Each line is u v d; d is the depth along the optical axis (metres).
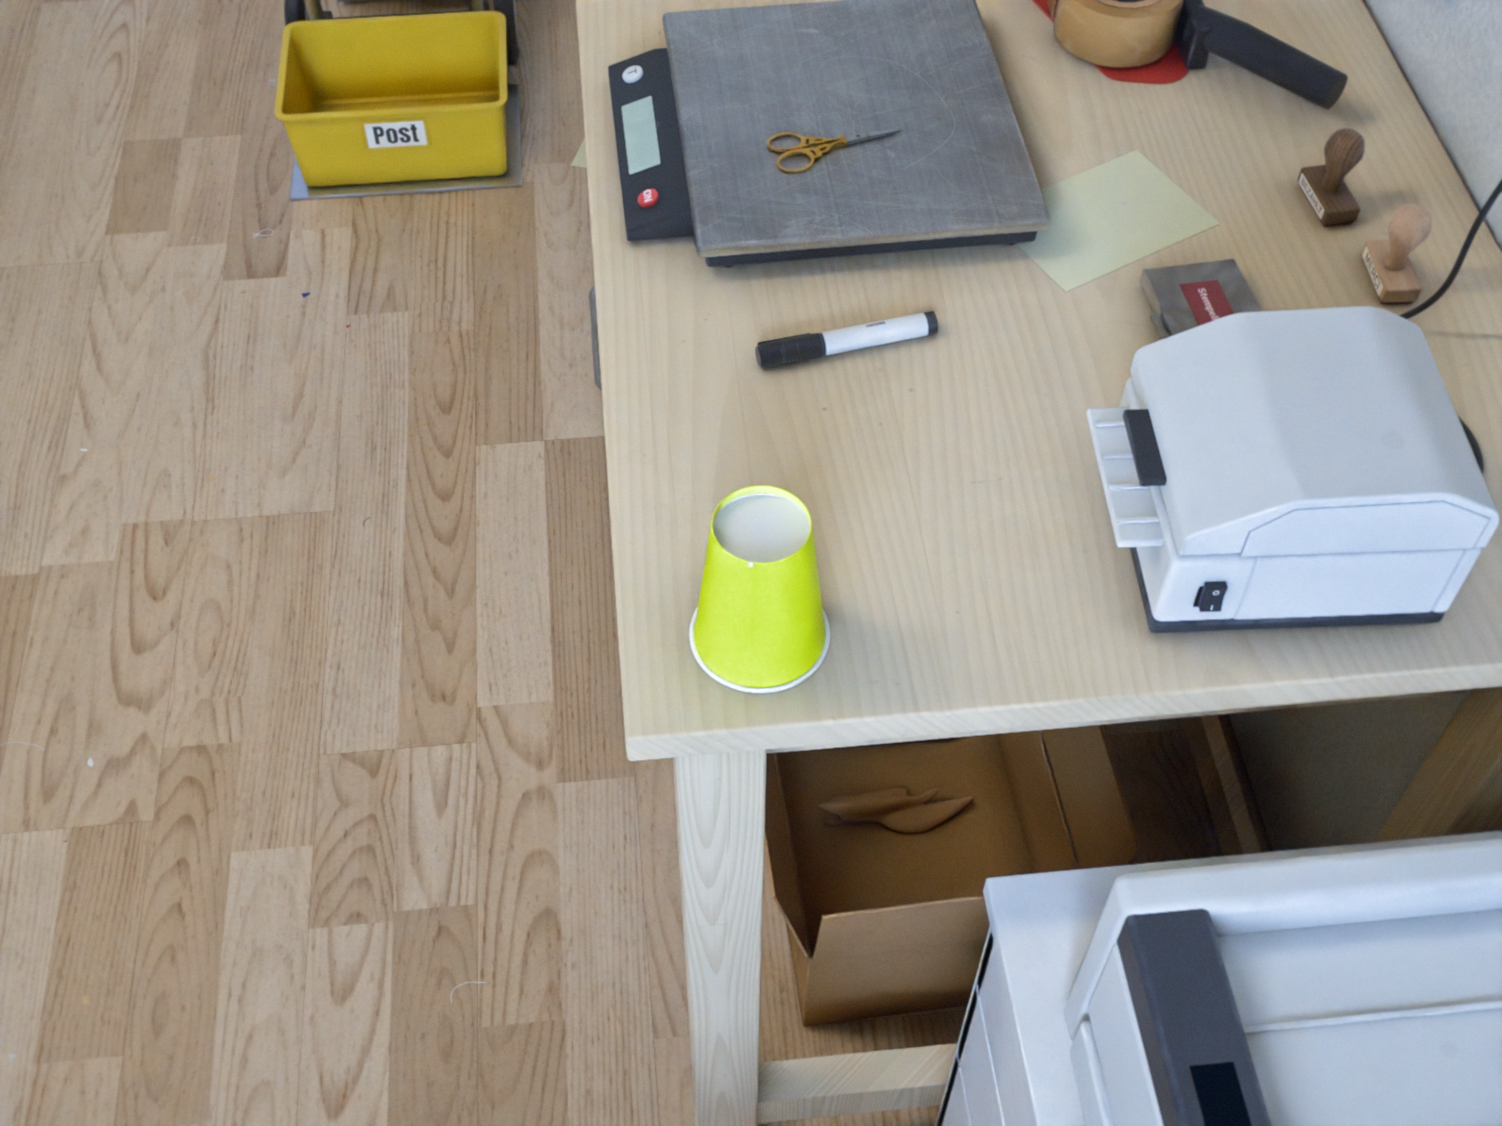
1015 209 1.266
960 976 1.792
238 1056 1.820
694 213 1.263
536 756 2.052
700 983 1.367
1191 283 1.243
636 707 1.034
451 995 1.863
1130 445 1.038
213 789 2.021
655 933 1.911
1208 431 1.017
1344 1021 0.926
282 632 2.163
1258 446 0.994
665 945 1.902
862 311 1.247
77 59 2.895
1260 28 1.465
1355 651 1.063
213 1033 1.836
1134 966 0.924
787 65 1.373
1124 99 1.403
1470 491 0.977
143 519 2.275
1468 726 1.240
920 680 1.047
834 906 1.929
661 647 1.061
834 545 1.112
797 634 1.015
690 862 1.197
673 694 1.040
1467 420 1.184
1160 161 1.355
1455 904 0.960
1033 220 1.260
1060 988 1.114
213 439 2.364
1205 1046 0.886
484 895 1.938
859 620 1.075
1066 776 1.791
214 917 1.919
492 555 2.241
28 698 2.099
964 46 1.390
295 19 2.751
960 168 1.295
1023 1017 1.101
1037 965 1.124
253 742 2.062
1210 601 1.026
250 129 2.783
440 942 1.902
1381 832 1.404
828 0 1.487
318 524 2.272
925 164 1.298
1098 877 1.164
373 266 2.583
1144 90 1.411
